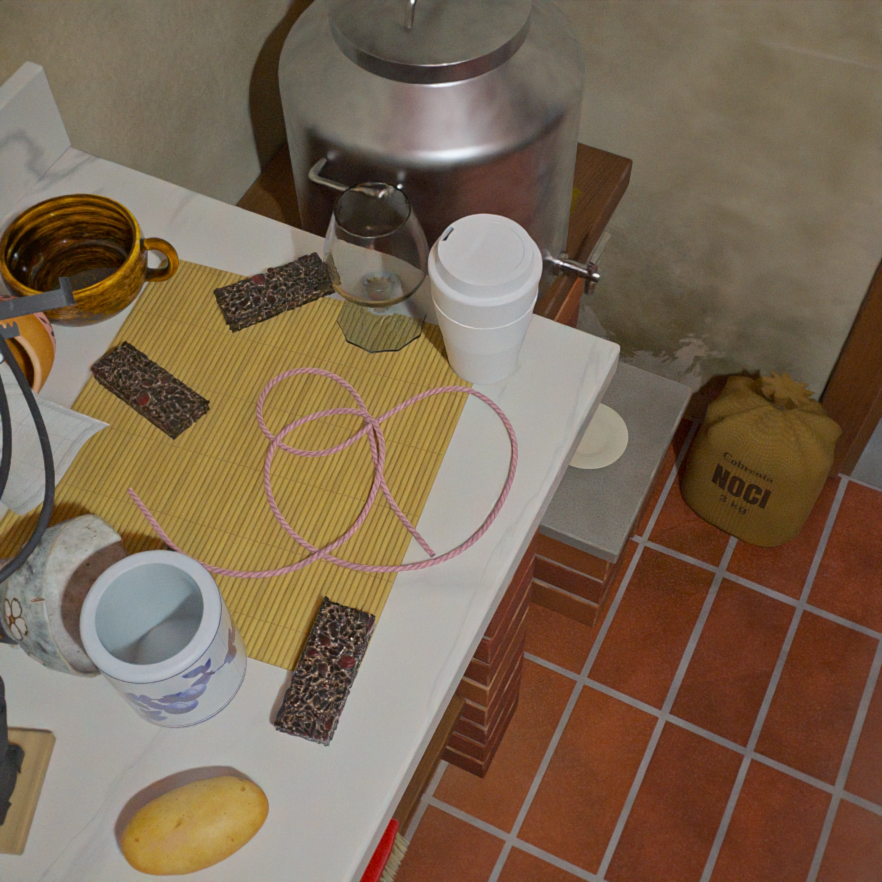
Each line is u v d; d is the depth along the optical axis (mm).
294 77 1262
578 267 1451
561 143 1276
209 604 791
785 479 1779
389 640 896
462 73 1190
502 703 1617
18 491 903
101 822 824
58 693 876
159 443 993
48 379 1035
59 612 895
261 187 1608
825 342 1795
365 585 918
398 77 1193
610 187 1599
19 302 707
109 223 1099
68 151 1192
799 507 1838
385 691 874
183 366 1037
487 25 1208
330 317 1065
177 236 1126
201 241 1122
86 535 886
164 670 769
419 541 935
